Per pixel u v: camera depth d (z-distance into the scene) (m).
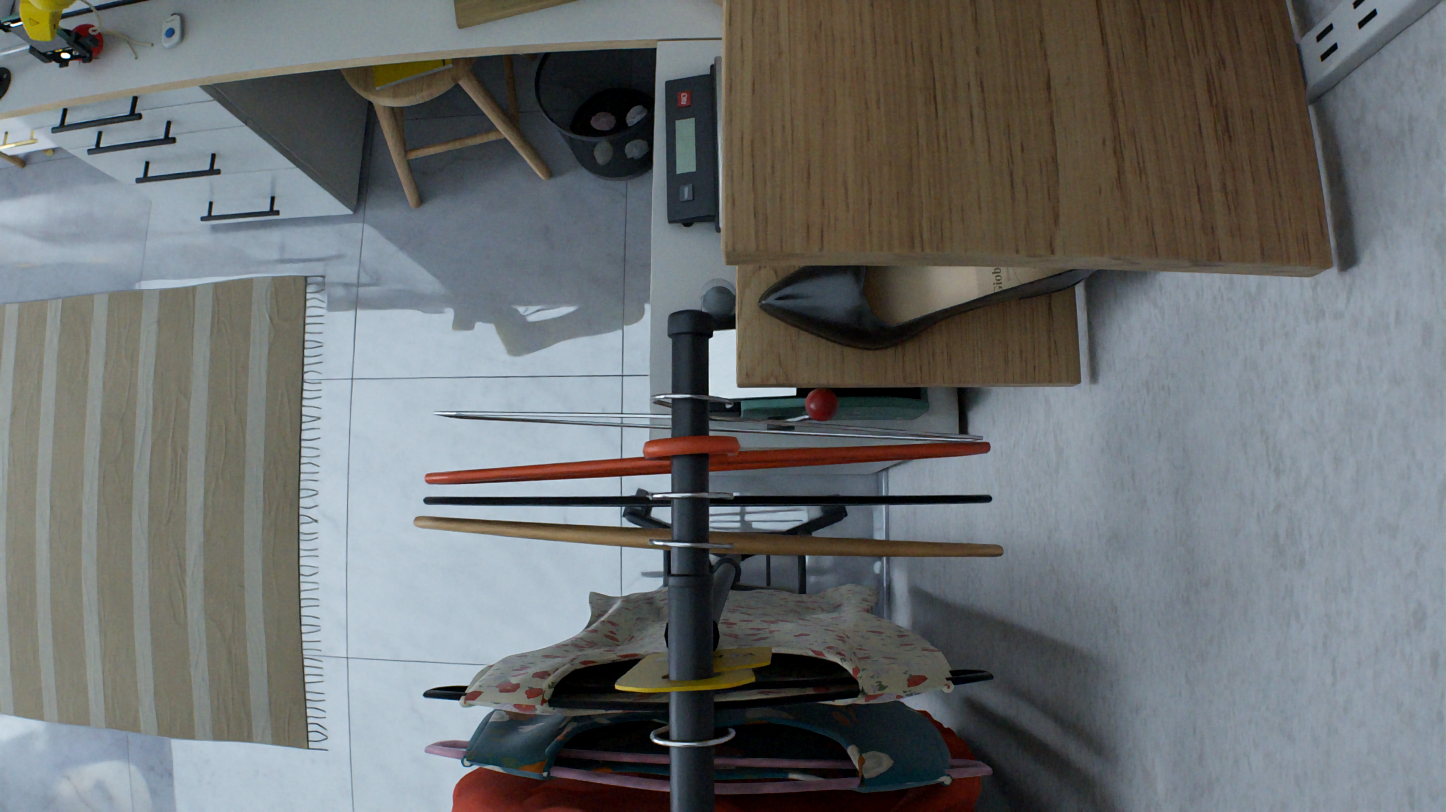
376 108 1.631
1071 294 0.705
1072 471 0.758
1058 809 0.757
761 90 0.367
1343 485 0.375
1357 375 0.364
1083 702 0.713
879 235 0.359
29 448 1.913
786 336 0.700
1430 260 0.309
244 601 1.874
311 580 1.886
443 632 1.874
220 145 1.525
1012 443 0.945
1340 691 0.367
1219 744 0.480
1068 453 0.769
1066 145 0.364
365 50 1.210
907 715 0.792
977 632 1.085
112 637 1.859
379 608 1.879
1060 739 0.765
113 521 1.894
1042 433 0.842
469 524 0.647
